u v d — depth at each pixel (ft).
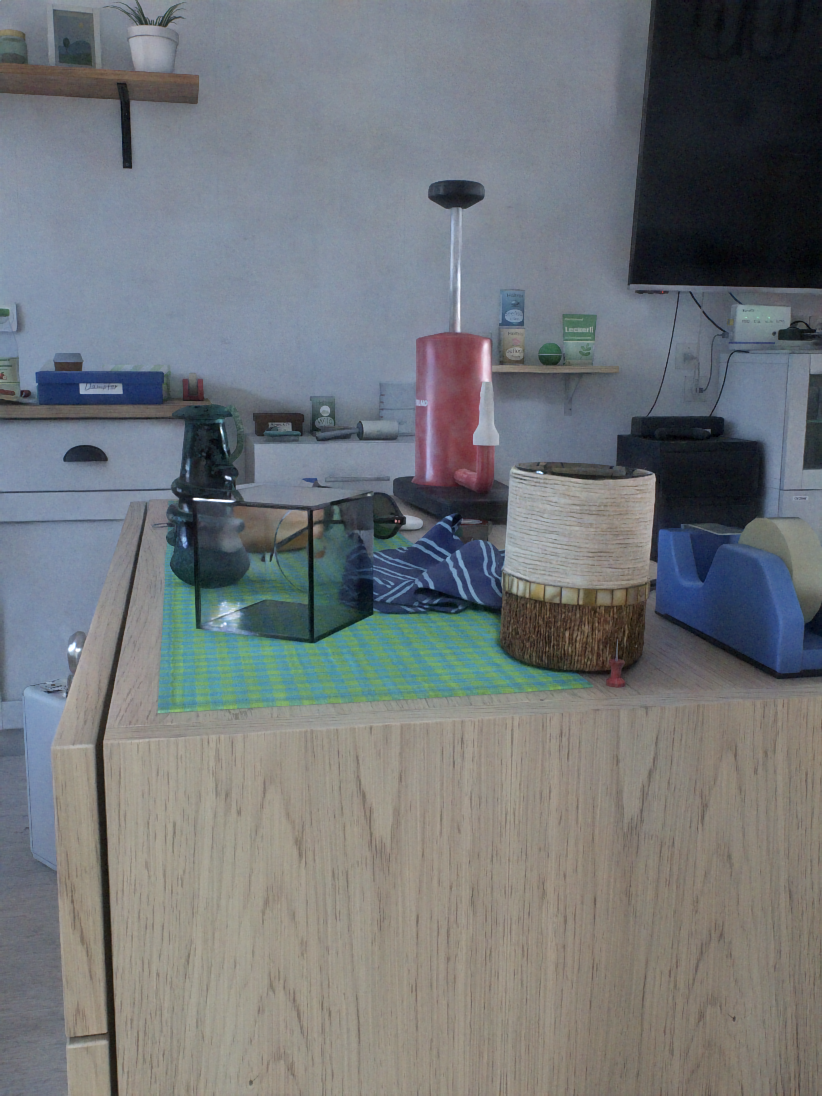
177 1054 1.548
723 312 11.021
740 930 1.717
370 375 10.366
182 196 9.730
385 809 1.552
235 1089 1.577
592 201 10.535
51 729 6.749
